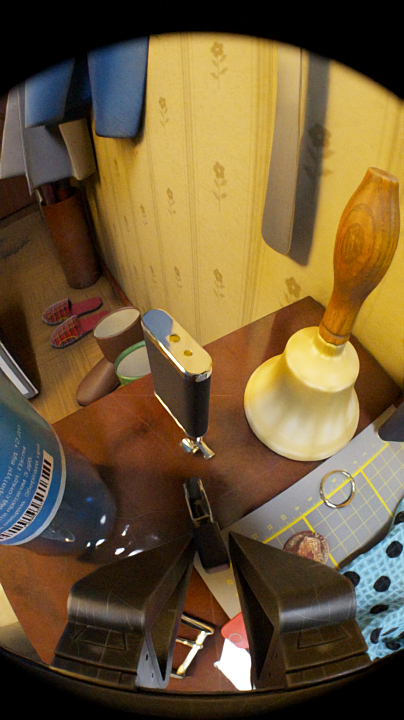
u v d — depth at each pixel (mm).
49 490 94
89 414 210
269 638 71
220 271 415
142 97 305
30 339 1099
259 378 207
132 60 247
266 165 231
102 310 1158
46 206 886
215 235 378
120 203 662
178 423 164
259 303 369
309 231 236
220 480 183
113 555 158
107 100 319
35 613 130
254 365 227
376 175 76
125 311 870
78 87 308
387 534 145
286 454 185
